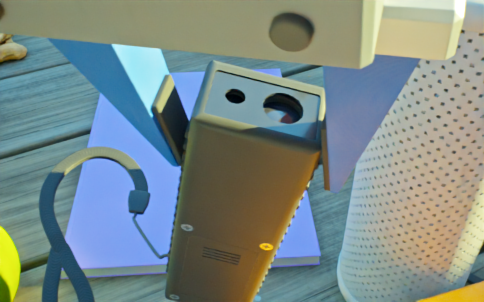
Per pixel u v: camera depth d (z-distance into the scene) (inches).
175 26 3.18
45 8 3.37
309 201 15.83
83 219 14.84
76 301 13.30
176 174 16.19
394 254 10.40
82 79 21.00
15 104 19.76
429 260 10.19
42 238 14.86
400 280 10.74
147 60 5.67
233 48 3.20
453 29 3.60
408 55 3.89
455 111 8.07
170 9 3.07
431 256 10.12
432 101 8.14
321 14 2.79
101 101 19.17
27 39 23.51
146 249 14.01
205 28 3.12
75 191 16.26
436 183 9.00
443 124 8.33
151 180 16.00
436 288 10.77
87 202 15.34
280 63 21.75
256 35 3.05
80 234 14.43
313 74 21.10
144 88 5.70
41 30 3.57
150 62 5.75
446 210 9.33
